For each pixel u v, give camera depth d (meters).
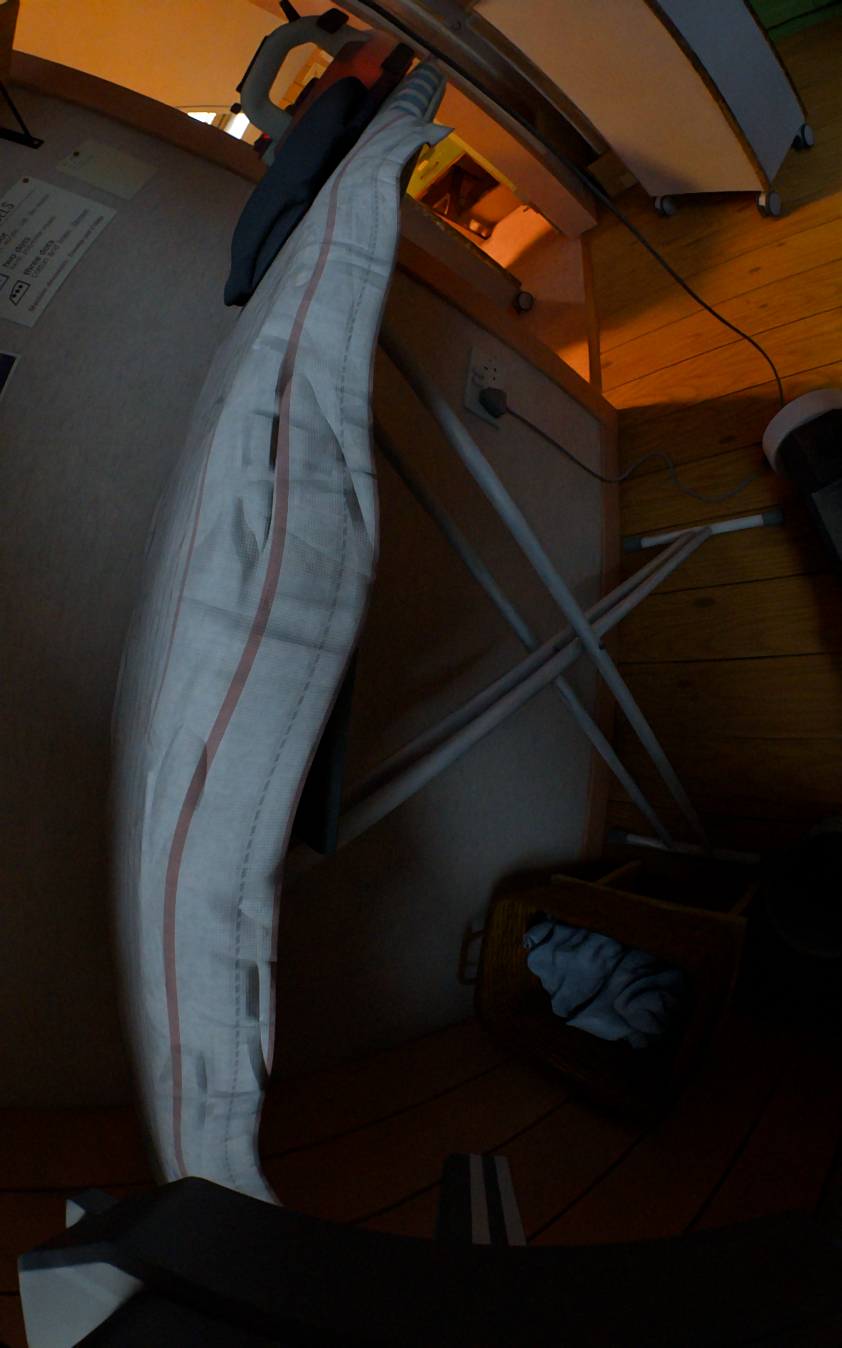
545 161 1.197
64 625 0.374
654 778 0.885
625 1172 0.284
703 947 0.442
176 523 0.240
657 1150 0.312
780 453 0.664
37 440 0.359
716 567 0.890
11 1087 0.205
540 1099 0.433
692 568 0.931
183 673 0.120
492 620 0.778
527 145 1.136
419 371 0.368
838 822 0.523
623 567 1.063
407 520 0.682
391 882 0.591
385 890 0.583
